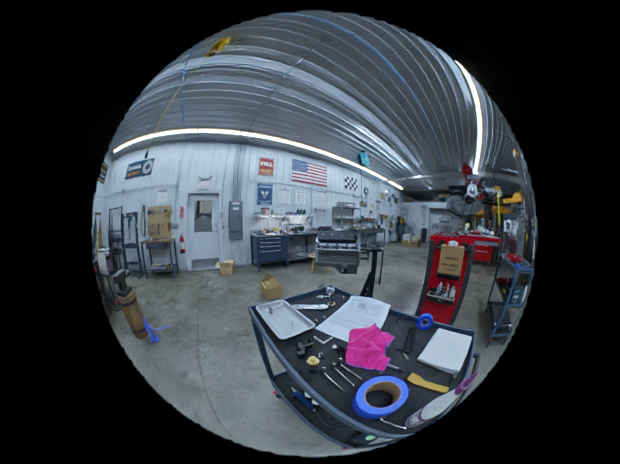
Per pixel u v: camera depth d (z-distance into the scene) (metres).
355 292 2.547
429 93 1.152
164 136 1.810
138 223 1.898
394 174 6.429
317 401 0.174
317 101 2.179
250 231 4.060
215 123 2.346
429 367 0.194
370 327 0.428
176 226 2.719
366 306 0.607
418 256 4.907
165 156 2.196
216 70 0.783
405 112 2.015
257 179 4.077
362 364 0.283
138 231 1.911
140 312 0.601
